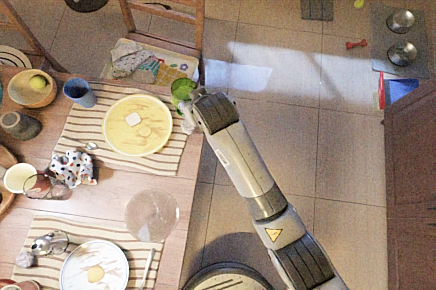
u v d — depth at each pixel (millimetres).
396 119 1625
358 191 1729
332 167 1766
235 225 1646
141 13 2037
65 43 1945
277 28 2043
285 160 1767
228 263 1467
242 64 1949
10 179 851
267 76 1930
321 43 2020
